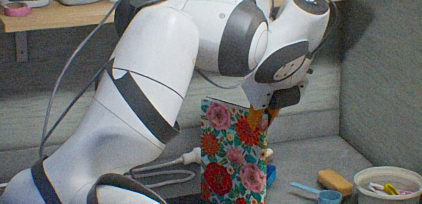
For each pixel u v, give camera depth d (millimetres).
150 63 1606
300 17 2102
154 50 1611
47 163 1611
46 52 2567
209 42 1698
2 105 2573
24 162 2617
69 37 2573
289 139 2814
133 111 1589
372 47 2649
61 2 2401
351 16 2729
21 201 1599
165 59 1612
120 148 1596
